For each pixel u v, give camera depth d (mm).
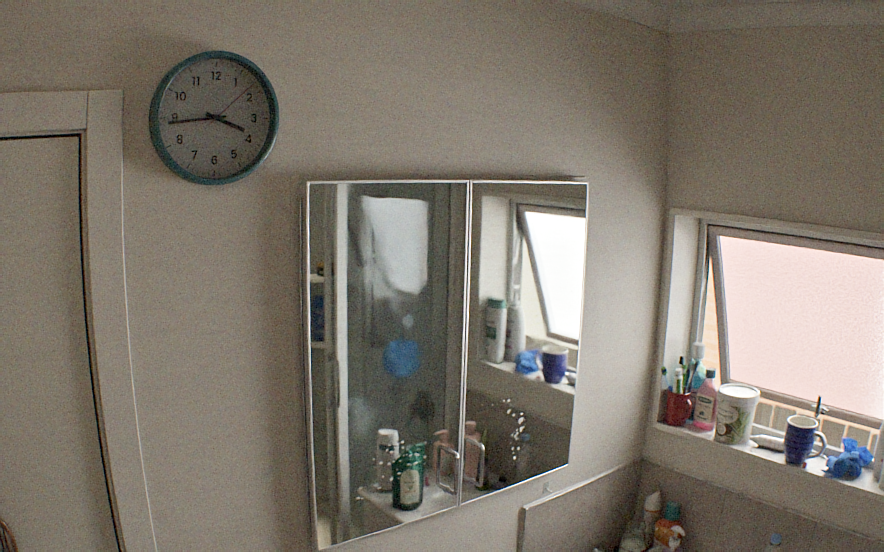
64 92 905
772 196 1570
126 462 1047
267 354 1197
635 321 1833
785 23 1459
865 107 1326
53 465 983
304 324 1206
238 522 1203
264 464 1222
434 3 1293
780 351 1856
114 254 996
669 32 1752
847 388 1695
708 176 1722
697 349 1882
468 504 1554
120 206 991
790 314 1779
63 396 985
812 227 1474
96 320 991
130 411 1043
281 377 1220
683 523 1841
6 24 836
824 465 1534
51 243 945
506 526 1649
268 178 1149
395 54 1259
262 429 1210
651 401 1937
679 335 1912
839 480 1438
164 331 1076
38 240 931
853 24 1307
